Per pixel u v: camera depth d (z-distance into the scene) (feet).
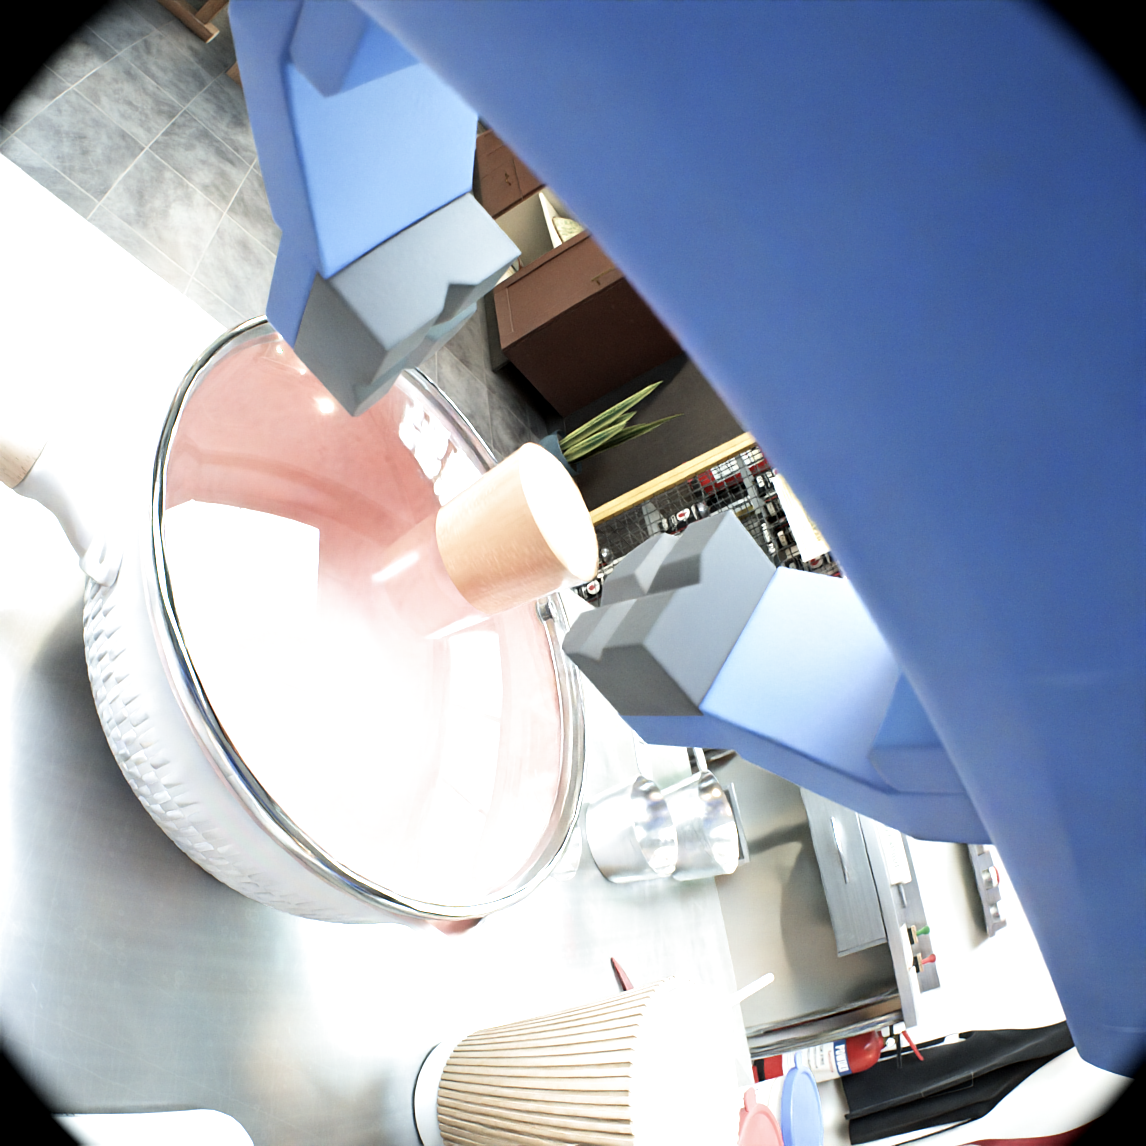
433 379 7.589
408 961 0.814
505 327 9.245
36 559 0.538
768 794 6.689
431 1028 0.784
